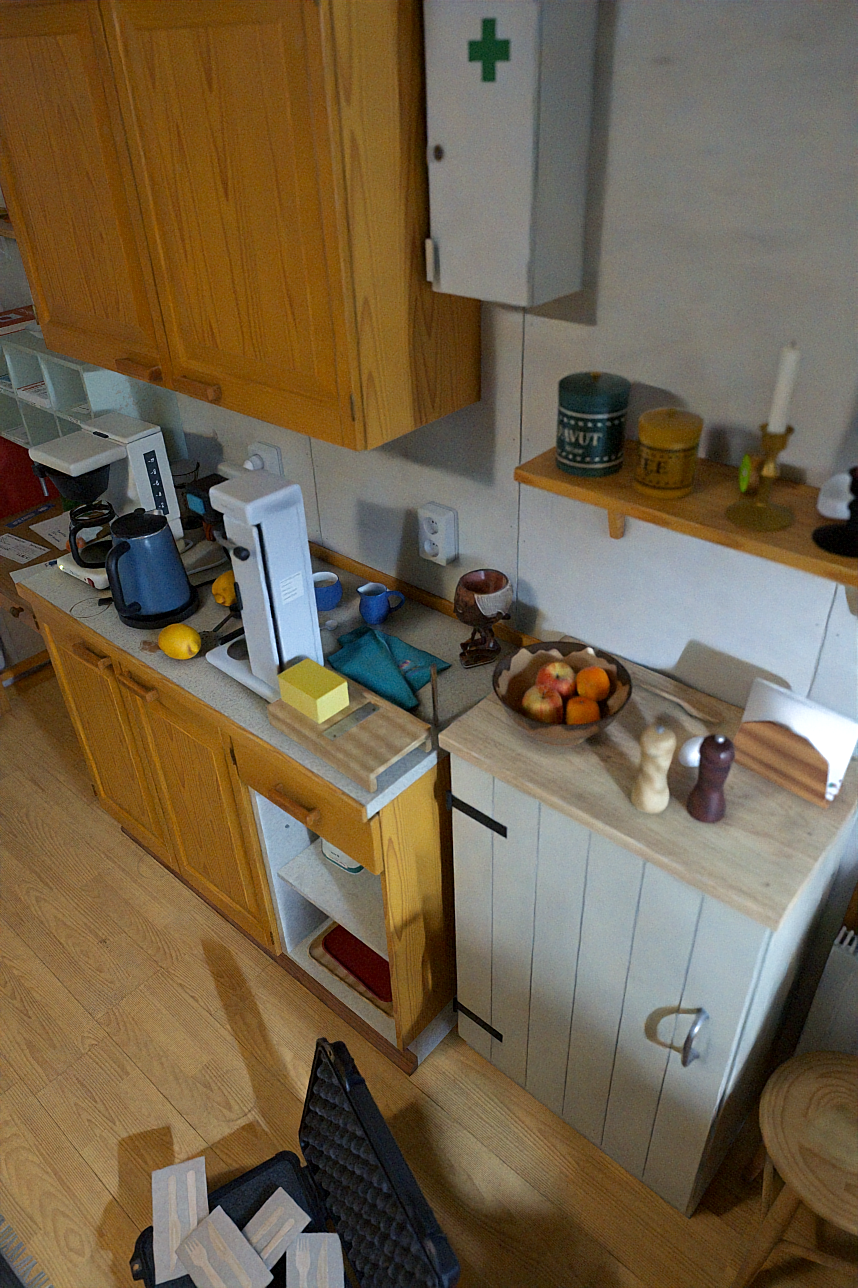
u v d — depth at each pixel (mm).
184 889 2468
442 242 1339
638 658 1646
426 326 1434
